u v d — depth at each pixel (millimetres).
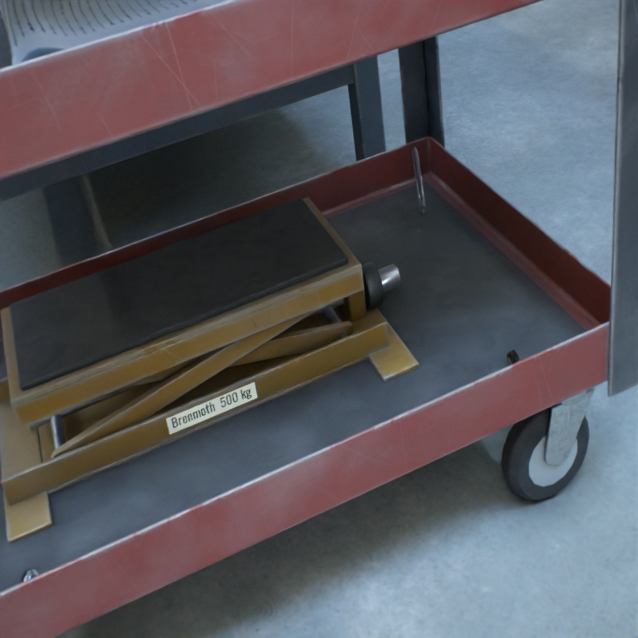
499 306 933
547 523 912
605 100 1646
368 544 928
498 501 945
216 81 582
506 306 931
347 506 973
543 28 1973
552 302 924
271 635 860
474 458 999
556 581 857
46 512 795
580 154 1502
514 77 1791
